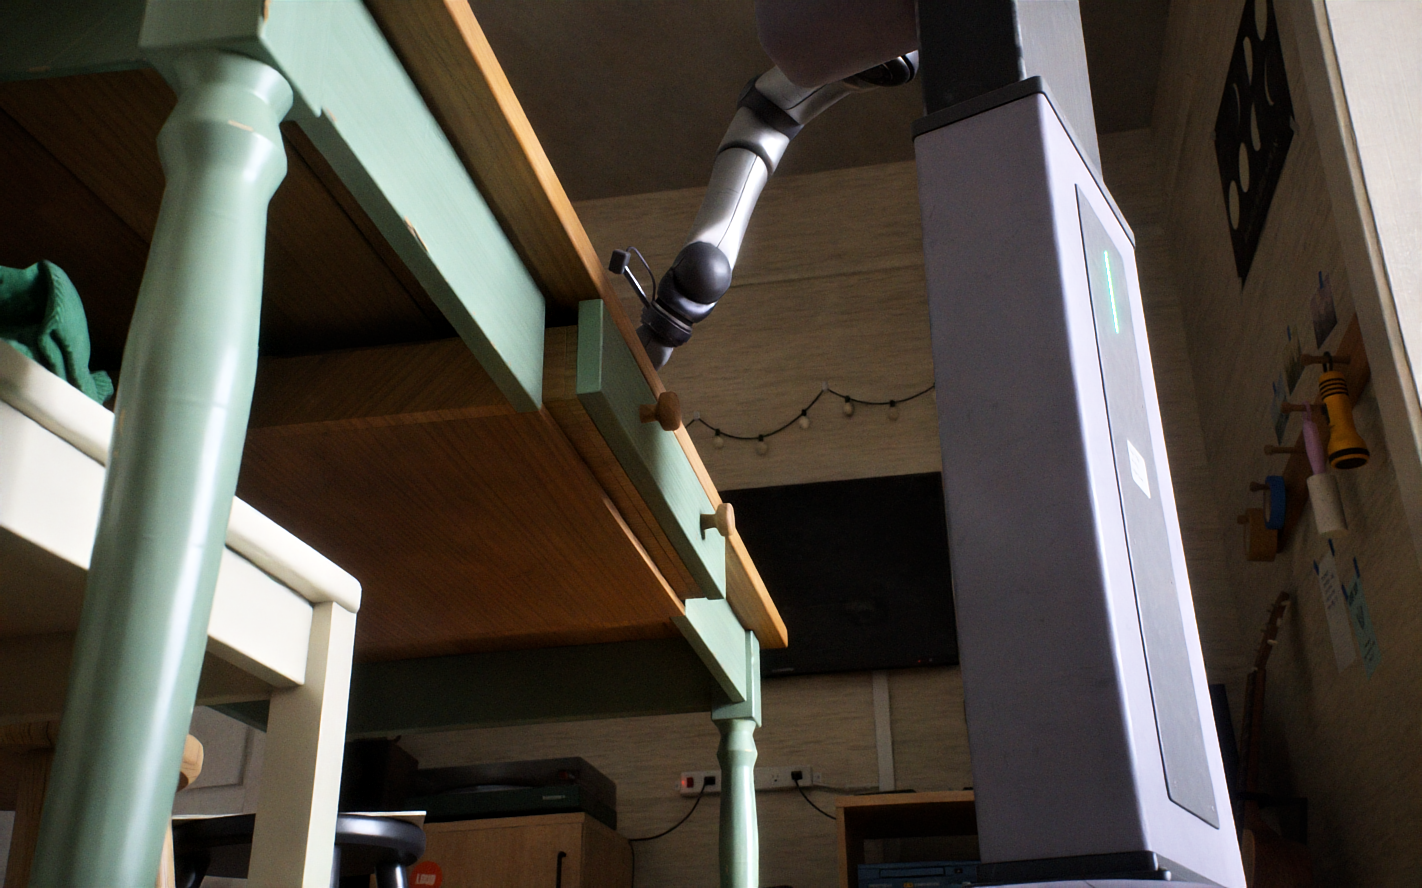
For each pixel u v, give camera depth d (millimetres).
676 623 1557
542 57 3846
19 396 644
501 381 1019
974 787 891
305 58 702
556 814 3143
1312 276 2544
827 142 4209
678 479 1333
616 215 4406
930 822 3237
